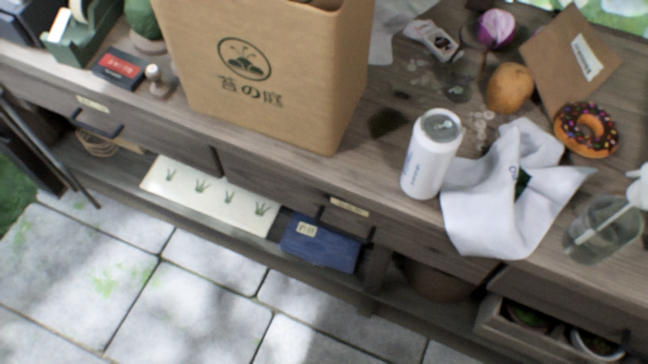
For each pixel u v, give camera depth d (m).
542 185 0.796
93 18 0.944
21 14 0.902
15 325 1.571
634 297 0.754
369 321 1.571
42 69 0.957
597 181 0.843
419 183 0.775
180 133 0.933
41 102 1.117
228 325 1.568
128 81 0.919
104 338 1.551
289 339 1.547
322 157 0.866
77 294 1.614
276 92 0.759
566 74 0.895
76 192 1.775
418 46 0.978
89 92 0.953
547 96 0.877
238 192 1.484
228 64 0.746
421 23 0.997
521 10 1.020
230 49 0.714
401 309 1.337
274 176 0.924
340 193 0.860
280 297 1.606
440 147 0.687
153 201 1.485
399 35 0.991
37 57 0.969
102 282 1.632
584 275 0.770
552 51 0.879
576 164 0.858
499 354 1.298
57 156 1.556
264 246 1.419
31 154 1.578
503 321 1.153
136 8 0.903
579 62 0.912
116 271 1.648
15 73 1.039
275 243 1.423
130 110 0.942
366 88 0.933
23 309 1.593
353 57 0.751
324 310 1.587
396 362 1.515
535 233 0.797
